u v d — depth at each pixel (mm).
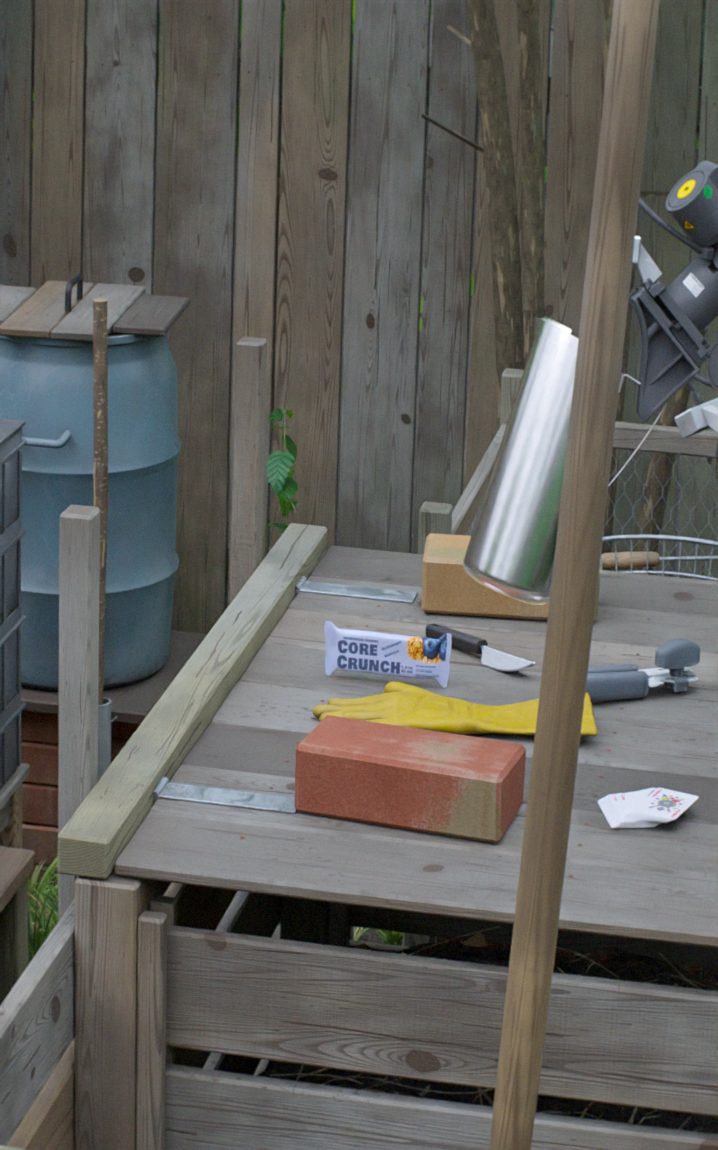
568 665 2158
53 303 5376
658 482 5500
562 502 2136
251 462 3918
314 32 6011
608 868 3085
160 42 6076
